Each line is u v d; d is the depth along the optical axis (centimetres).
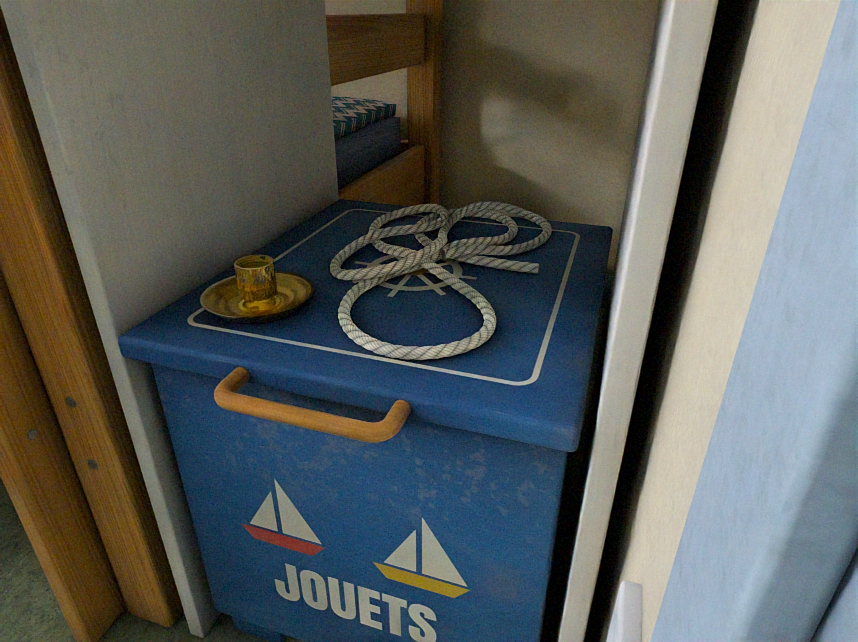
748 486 9.6
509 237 60.1
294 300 47.8
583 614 42.0
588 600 41.2
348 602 52.5
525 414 35.1
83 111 39.2
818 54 14.4
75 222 40.8
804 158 9.4
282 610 56.8
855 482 7.6
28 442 50.7
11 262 44.4
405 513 44.8
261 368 40.1
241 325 45.0
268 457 47.1
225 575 57.3
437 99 121.9
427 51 115.8
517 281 52.2
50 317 45.8
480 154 129.0
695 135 37.7
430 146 124.3
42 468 52.5
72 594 58.0
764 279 10.6
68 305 45.0
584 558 39.6
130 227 44.5
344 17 83.0
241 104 54.9
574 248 59.3
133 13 41.8
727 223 22.5
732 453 10.9
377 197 104.3
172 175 47.9
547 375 38.9
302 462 46.0
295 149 65.1
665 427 30.2
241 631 63.4
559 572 70.0
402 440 41.5
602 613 49.5
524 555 42.7
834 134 8.2
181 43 46.6
